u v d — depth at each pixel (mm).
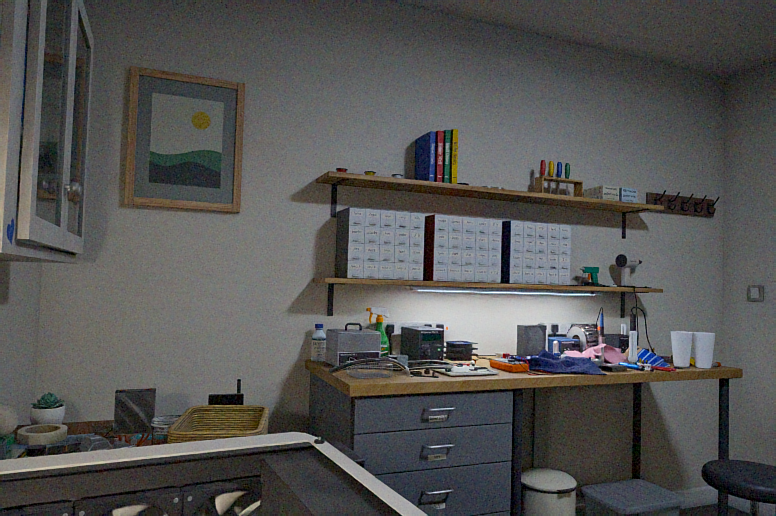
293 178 2374
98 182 2101
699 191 3248
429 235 2453
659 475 3085
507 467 2044
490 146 2736
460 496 1971
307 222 2391
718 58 3075
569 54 2926
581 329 2672
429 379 1964
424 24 2619
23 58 890
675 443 3134
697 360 2479
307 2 2414
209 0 2265
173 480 747
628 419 3013
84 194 1508
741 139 3234
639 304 3061
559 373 2192
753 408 3103
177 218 2200
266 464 761
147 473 733
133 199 2121
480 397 2010
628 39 2875
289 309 2354
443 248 2425
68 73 1188
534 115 2835
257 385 2298
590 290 2702
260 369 2304
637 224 3069
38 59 908
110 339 2104
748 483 1896
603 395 2955
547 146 2860
